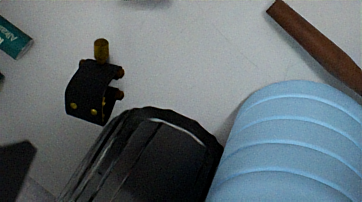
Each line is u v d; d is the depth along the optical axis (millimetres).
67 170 337
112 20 276
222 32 262
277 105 243
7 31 284
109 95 290
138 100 296
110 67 283
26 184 360
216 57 270
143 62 283
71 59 295
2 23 285
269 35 256
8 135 336
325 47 236
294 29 238
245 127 243
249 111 252
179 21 266
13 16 292
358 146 232
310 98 246
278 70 264
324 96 247
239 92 276
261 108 246
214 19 260
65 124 319
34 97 315
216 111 285
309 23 241
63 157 332
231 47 265
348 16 242
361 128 242
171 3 262
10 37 283
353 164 218
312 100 243
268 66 264
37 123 325
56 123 320
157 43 275
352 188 207
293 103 241
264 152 215
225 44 265
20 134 333
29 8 286
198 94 283
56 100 312
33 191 360
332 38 249
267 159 211
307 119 232
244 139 231
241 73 270
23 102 319
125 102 299
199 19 262
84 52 290
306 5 245
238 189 204
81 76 277
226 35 263
